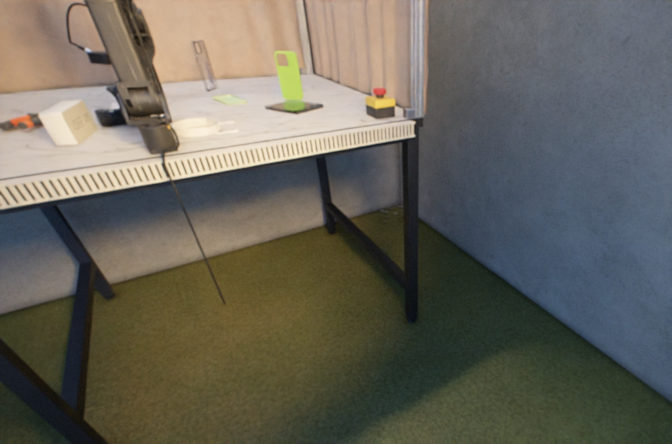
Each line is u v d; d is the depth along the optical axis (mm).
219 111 1139
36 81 1311
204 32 1499
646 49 1055
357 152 2260
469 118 1764
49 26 1254
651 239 1230
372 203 2523
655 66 1050
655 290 1279
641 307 1346
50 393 954
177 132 918
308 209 2266
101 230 1702
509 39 1425
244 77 1719
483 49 1548
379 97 1096
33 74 1298
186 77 1541
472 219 2016
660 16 1002
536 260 1716
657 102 1077
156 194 1755
